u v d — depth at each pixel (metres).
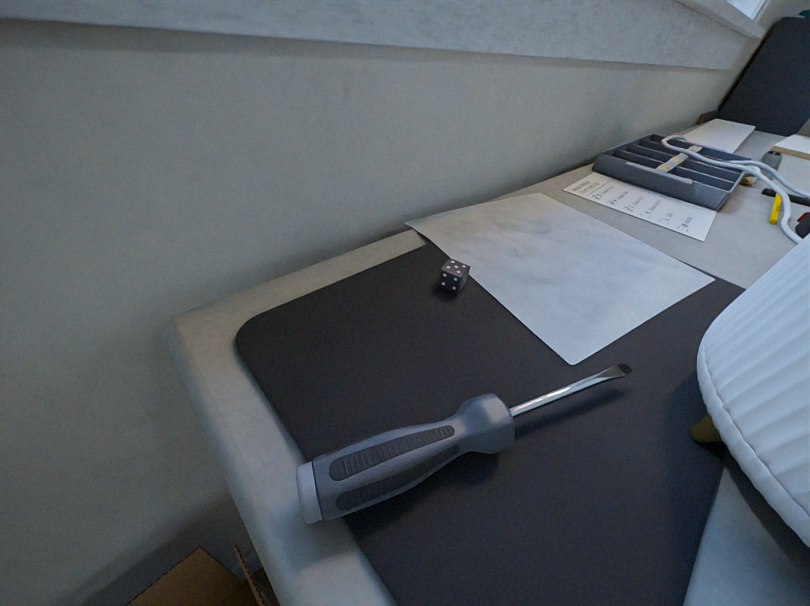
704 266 0.345
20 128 0.157
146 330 0.252
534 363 0.213
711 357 0.173
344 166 0.292
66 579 0.340
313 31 0.204
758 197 0.548
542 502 0.150
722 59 0.932
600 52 0.453
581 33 0.398
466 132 0.378
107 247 0.206
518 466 0.161
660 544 0.142
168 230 0.224
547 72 0.421
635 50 0.524
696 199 0.486
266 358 0.195
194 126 0.202
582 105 0.537
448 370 0.202
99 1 0.142
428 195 0.395
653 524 0.147
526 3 0.311
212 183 0.227
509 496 0.150
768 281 0.161
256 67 0.207
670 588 0.130
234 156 0.227
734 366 0.155
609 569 0.133
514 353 0.218
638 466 0.167
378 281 0.263
